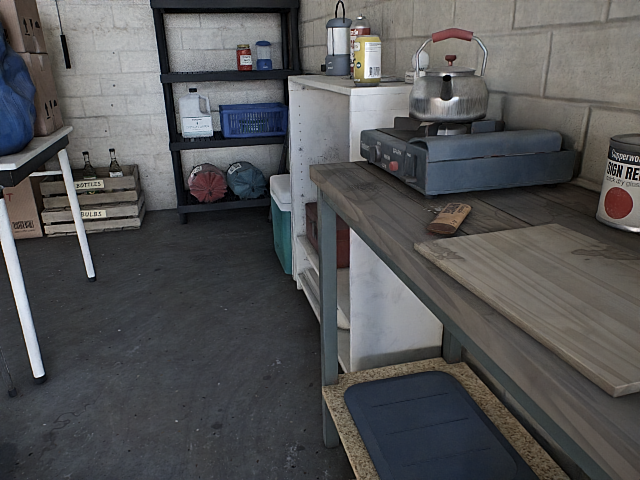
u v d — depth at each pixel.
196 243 2.760
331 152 2.017
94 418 1.443
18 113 1.486
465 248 0.596
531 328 0.426
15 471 1.269
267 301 2.093
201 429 1.389
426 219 0.729
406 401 1.159
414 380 1.231
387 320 1.408
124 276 2.367
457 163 0.798
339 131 1.996
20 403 1.516
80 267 2.482
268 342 1.796
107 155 3.191
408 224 0.710
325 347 1.203
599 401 0.349
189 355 1.731
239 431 1.378
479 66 1.161
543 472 0.975
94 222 2.940
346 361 1.544
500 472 0.961
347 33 1.756
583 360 0.379
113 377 1.624
